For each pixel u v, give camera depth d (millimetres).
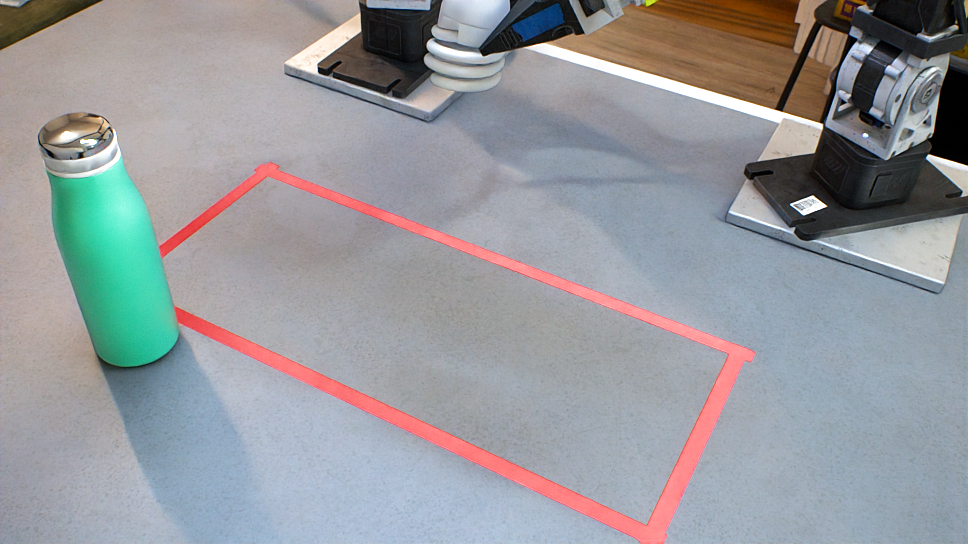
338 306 858
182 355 805
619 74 1210
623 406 780
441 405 773
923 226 959
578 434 756
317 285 879
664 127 1112
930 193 986
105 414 753
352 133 1076
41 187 977
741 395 794
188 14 1285
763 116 1145
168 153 1032
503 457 736
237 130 1072
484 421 762
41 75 1148
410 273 896
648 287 894
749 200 981
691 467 735
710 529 693
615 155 1063
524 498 707
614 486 719
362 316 849
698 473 731
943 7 805
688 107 1149
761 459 744
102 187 679
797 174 1004
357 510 694
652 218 976
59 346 807
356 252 917
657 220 974
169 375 787
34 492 695
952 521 706
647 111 1138
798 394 798
